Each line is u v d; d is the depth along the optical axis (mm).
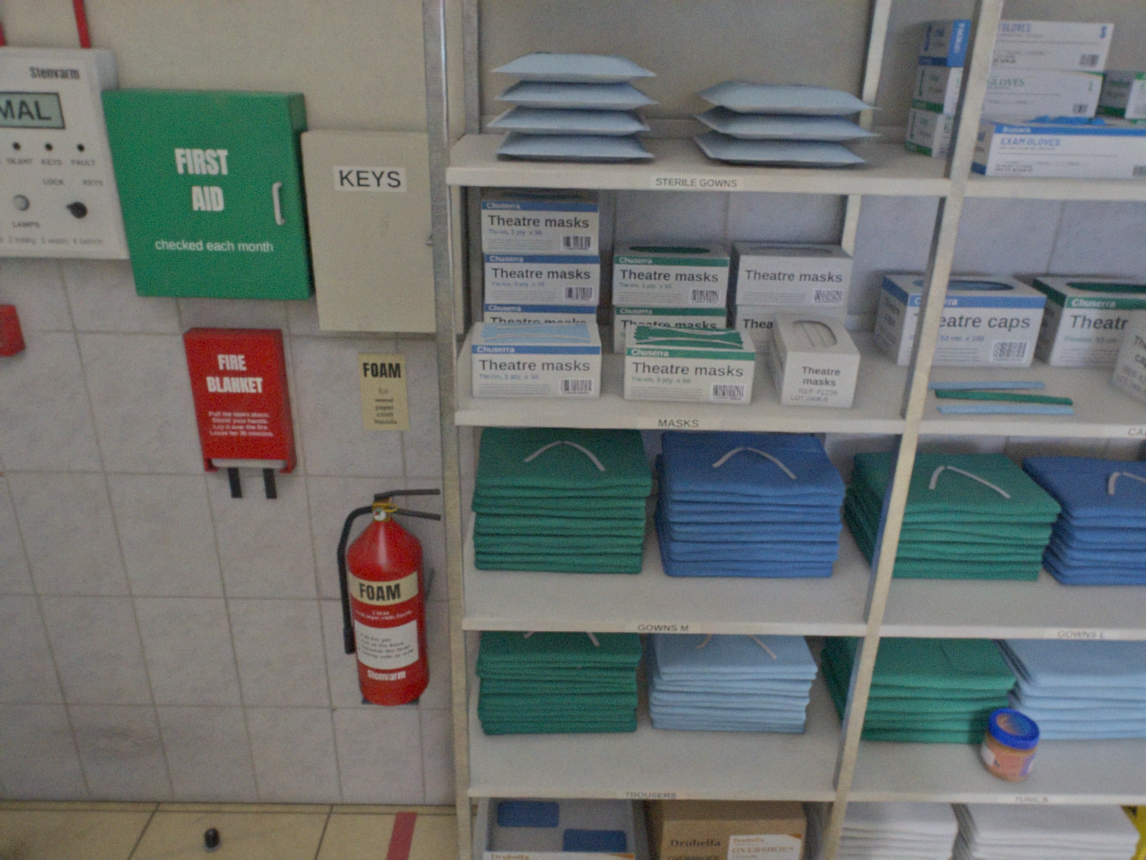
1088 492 1537
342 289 1555
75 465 1781
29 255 1536
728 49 1482
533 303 1473
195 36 1467
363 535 1726
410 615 1760
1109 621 1442
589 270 1454
